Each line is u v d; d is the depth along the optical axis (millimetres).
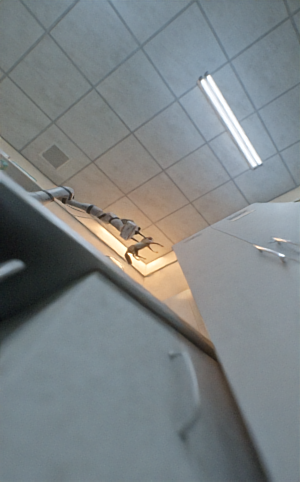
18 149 1816
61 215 1544
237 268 610
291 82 1575
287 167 1891
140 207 2093
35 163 1876
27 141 1783
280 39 1451
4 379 141
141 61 1512
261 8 1373
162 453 197
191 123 1714
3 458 114
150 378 266
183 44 1464
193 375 293
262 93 1610
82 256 365
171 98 1626
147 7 1371
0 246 354
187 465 210
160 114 1681
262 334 357
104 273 385
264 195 2029
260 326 374
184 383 323
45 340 188
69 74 1550
